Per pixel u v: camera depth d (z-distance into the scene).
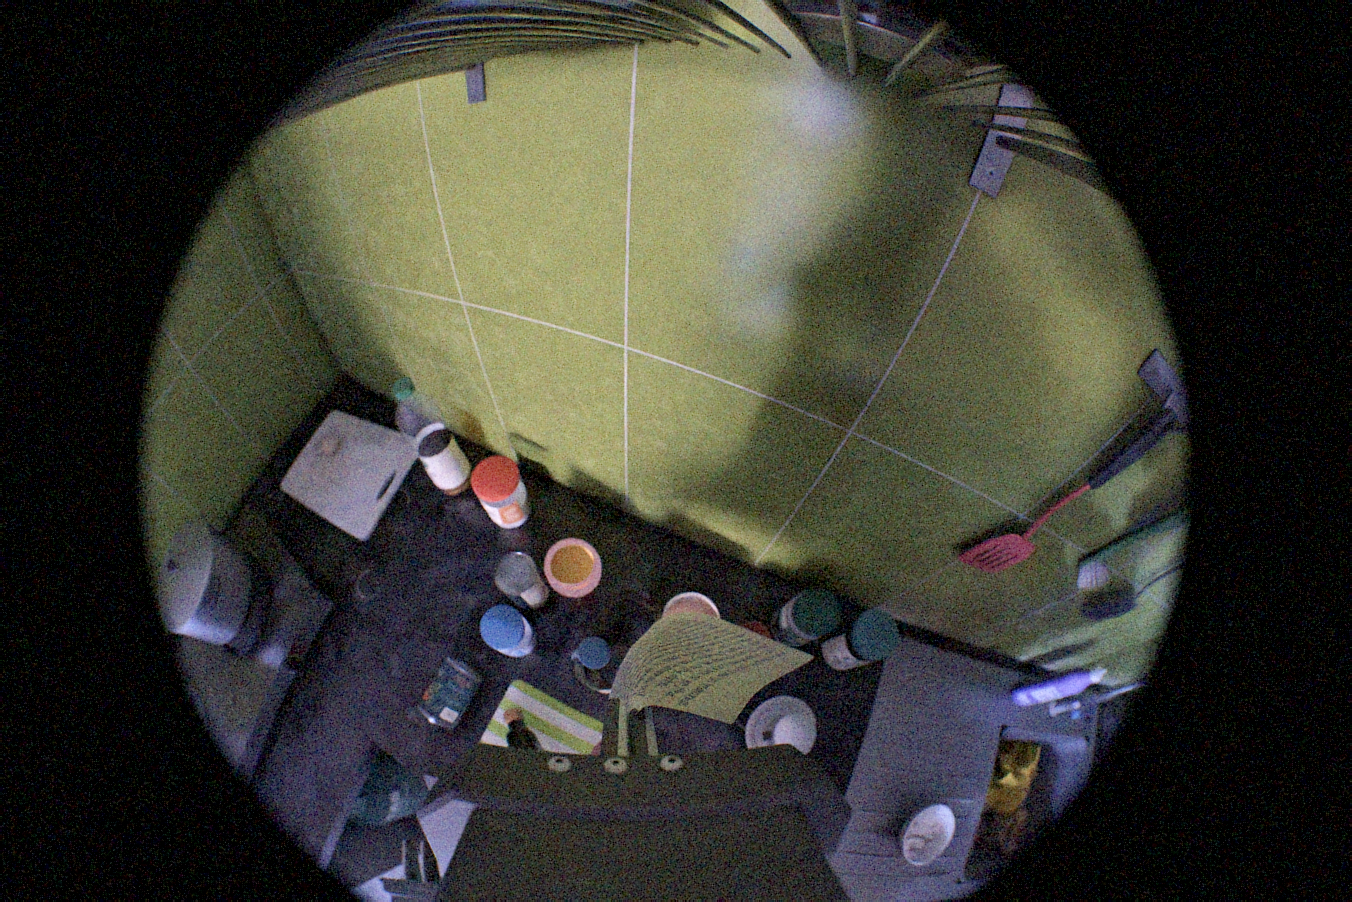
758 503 0.532
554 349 0.458
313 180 0.336
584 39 0.141
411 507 0.688
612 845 0.057
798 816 0.065
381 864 0.502
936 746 0.482
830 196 0.213
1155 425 0.145
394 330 0.578
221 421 0.524
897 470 0.377
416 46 0.071
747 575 0.673
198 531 0.336
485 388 0.597
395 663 0.518
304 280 0.578
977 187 0.152
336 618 0.538
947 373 0.270
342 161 0.300
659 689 0.145
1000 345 0.225
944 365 0.267
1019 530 0.343
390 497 0.688
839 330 0.293
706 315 0.340
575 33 0.116
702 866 0.051
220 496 0.558
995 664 0.566
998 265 0.184
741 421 0.427
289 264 0.552
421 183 0.313
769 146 0.202
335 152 0.288
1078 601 0.362
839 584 0.615
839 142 0.179
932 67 0.064
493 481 0.609
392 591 0.589
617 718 0.129
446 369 0.604
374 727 0.446
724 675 0.173
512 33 0.091
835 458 0.406
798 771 0.079
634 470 0.599
